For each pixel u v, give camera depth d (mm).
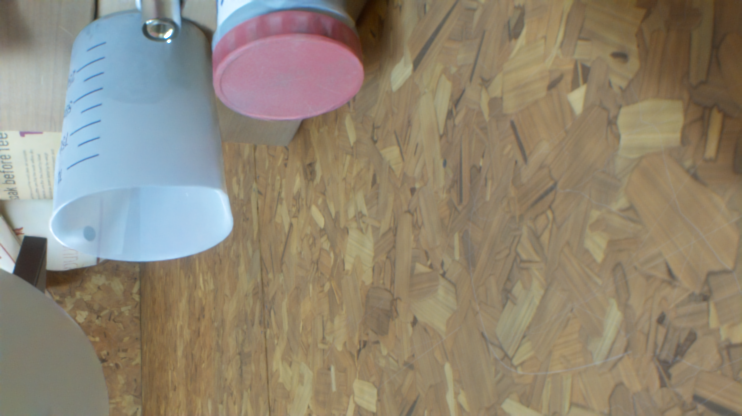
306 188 684
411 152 473
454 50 415
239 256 938
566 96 316
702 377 242
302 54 434
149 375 1861
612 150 288
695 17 238
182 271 1378
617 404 286
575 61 309
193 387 1247
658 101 260
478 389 394
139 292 2098
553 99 326
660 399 262
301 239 698
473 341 400
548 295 334
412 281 473
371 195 538
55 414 100
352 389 571
